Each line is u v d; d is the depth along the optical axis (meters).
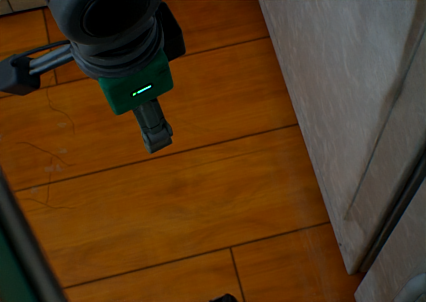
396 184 0.886
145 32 0.539
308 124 1.282
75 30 0.472
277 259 1.297
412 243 0.874
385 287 1.035
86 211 1.340
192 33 1.485
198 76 1.446
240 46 1.470
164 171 1.368
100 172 1.370
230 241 1.312
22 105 1.429
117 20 0.478
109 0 0.458
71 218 1.336
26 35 1.492
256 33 1.481
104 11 0.464
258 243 1.309
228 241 1.312
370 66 0.864
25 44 1.483
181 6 1.511
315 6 1.043
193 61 1.459
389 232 1.062
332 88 1.055
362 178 1.017
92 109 1.422
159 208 1.339
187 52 1.468
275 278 1.284
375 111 0.885
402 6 0.725
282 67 1.389
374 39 0.828
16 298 0.146
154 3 0.488
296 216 1.328
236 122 1.404
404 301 0.678
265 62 1.455
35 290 0.177
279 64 1.452
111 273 1.294
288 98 1.422
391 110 0.837
